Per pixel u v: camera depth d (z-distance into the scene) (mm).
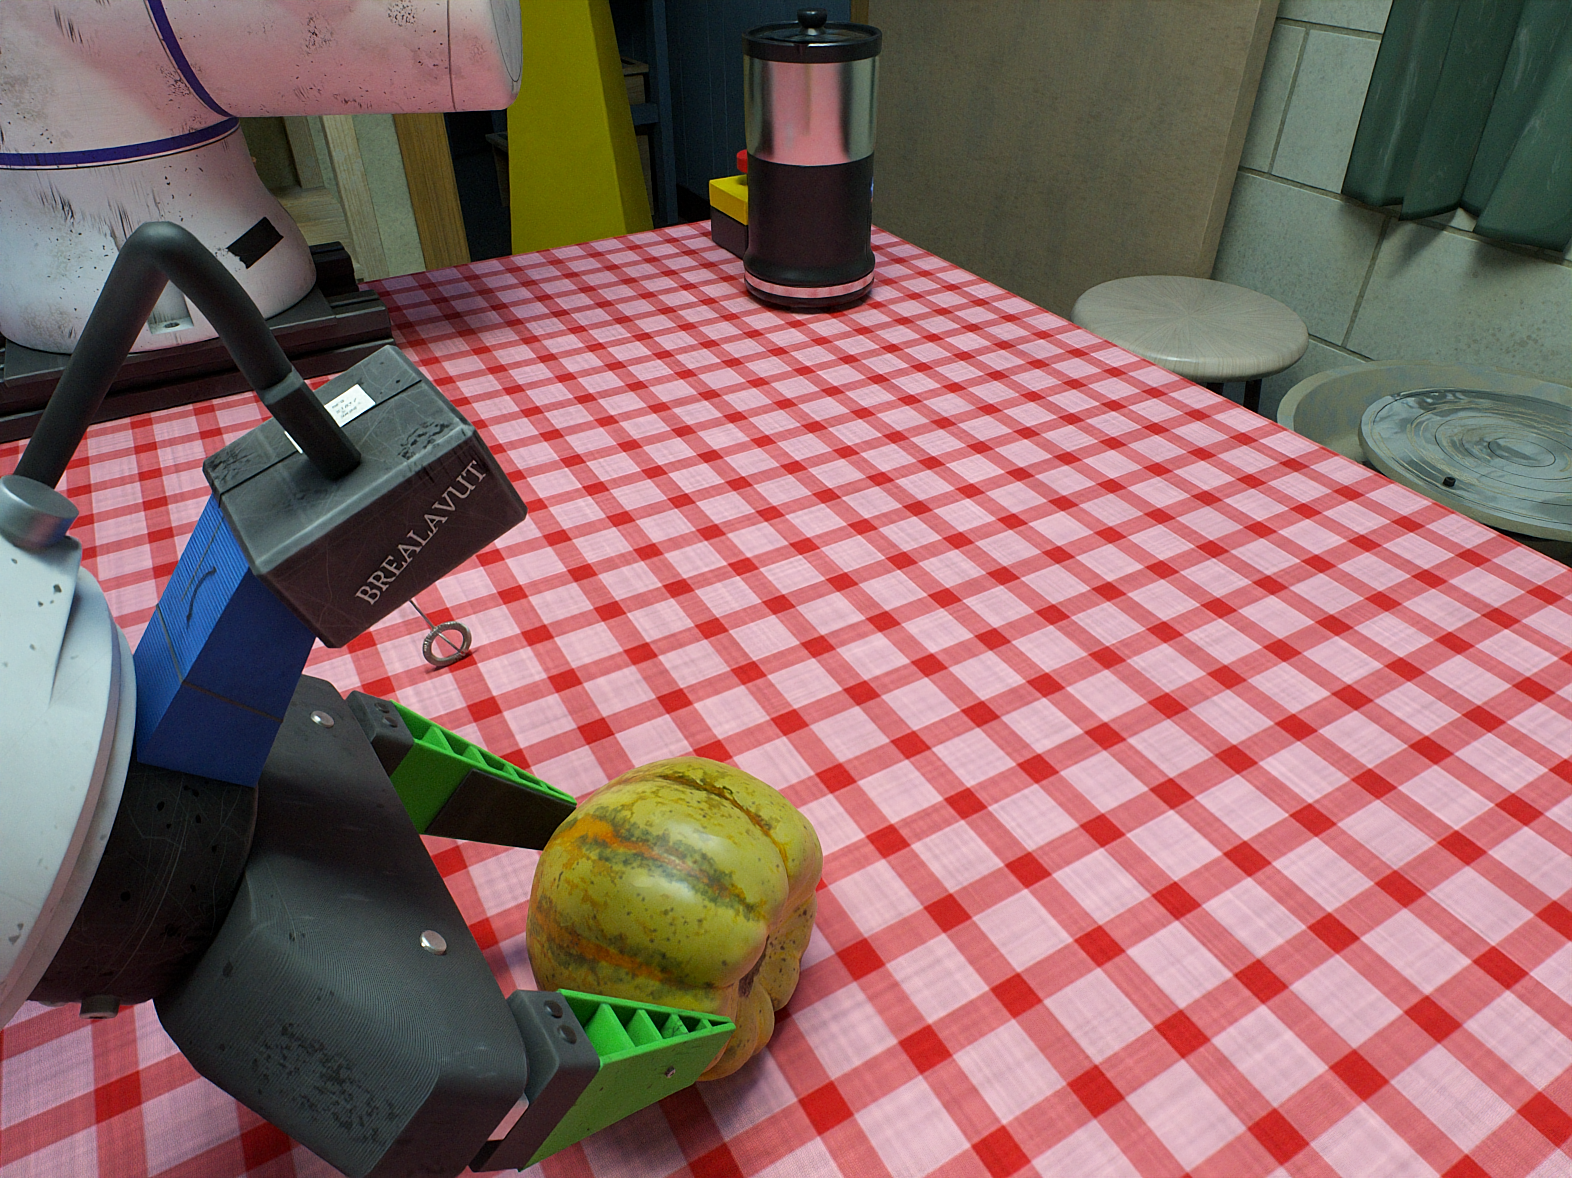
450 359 745
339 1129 182
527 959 356
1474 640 490
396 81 599
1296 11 1429
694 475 614
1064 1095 317
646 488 603
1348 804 410
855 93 721
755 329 787
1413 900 374
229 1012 181
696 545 556
